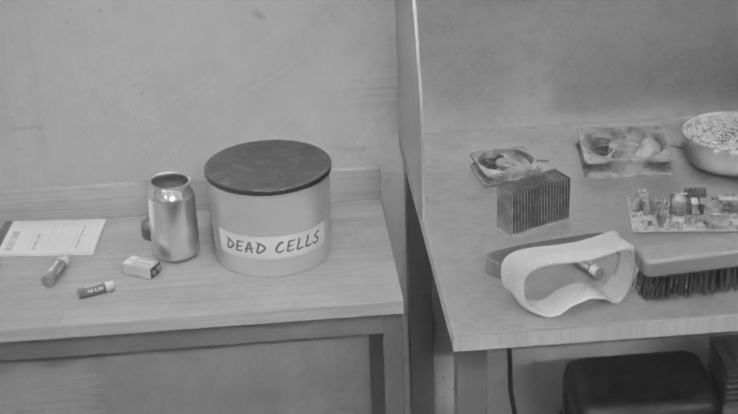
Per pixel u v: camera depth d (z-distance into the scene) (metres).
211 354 2.448
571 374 2.197
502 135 2.292
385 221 2.276
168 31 2.221
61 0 2.189
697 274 1.833
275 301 2.069
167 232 2.152
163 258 2.173
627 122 2.320
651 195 2.089
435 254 1.957
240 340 2.069
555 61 2.277
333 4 2.225
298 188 2.079
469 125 2.308
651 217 2.021
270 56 2.250
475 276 1.900
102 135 2.279
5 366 2.426
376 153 2.328
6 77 2.230
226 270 2.154
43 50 2.217
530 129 2.308
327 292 2.087
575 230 2.003
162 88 2.256
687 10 2.261
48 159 2.288
